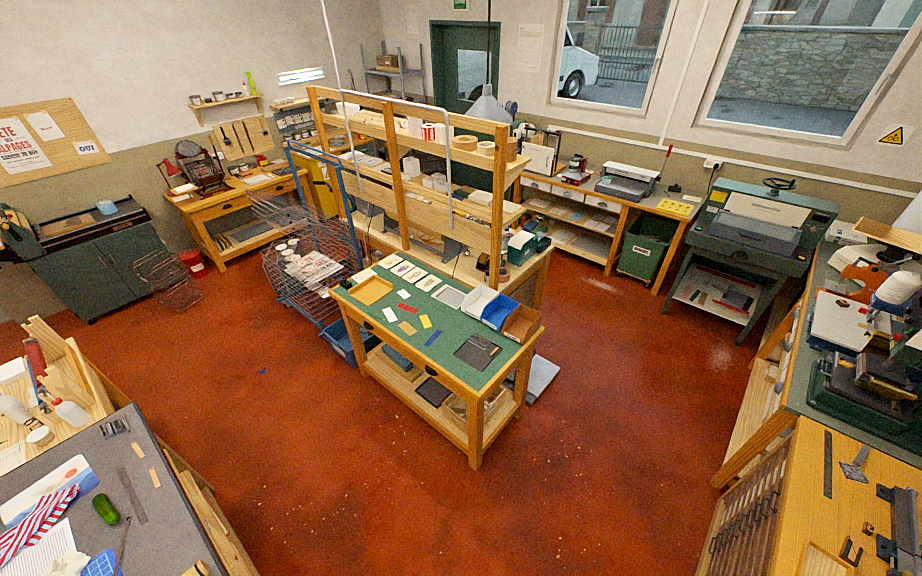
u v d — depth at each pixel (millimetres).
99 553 1287
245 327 3441
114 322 3538
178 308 3676
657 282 3560
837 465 1411
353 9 4631
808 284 2364
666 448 2445
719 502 2044
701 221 2945
